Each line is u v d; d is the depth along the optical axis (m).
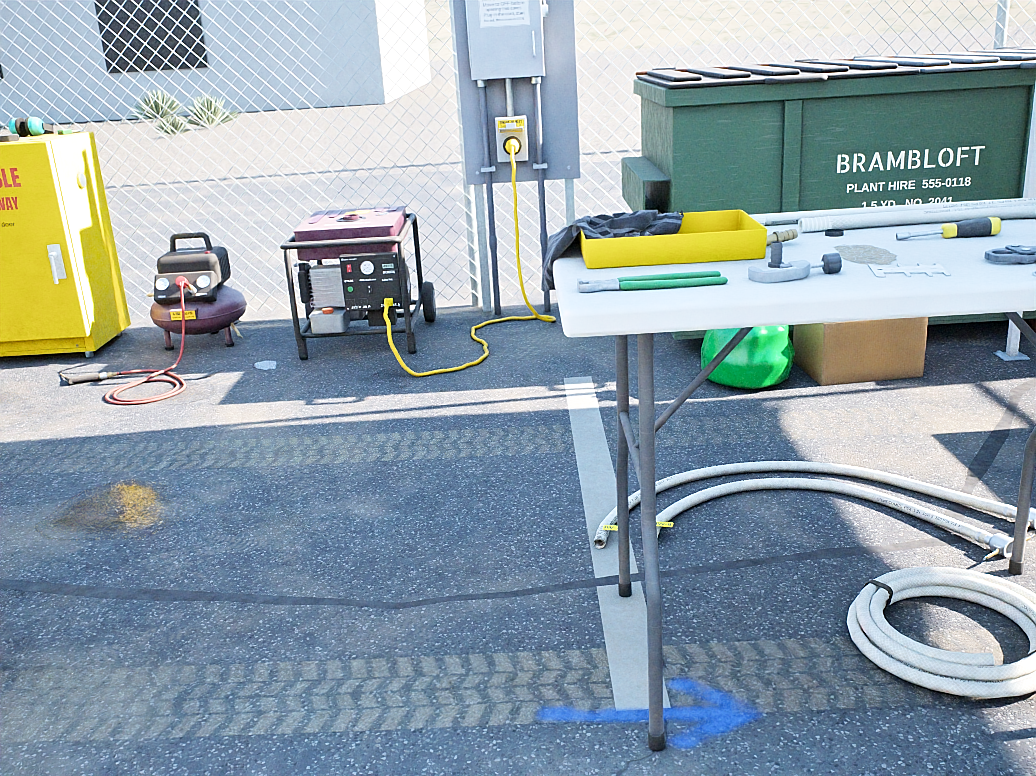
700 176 3.475
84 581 2.381
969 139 3.444
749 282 1.491
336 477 2.877
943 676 1.815
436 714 1.832
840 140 3.440
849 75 3.325
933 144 3.449
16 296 4.046
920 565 2.230
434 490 2.754
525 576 2.284
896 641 1.888
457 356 3.924
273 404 3.510
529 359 3.834
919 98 3.396
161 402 3.601
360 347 4.121
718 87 3.347
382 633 2.096
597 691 1.869
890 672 1.854
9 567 2.470
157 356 4.168
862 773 1.625
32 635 2.167
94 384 3.851
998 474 2.646
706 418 3.147
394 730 1.796
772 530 2.424
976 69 3.326
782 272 1.474
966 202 1.900
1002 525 2.382
